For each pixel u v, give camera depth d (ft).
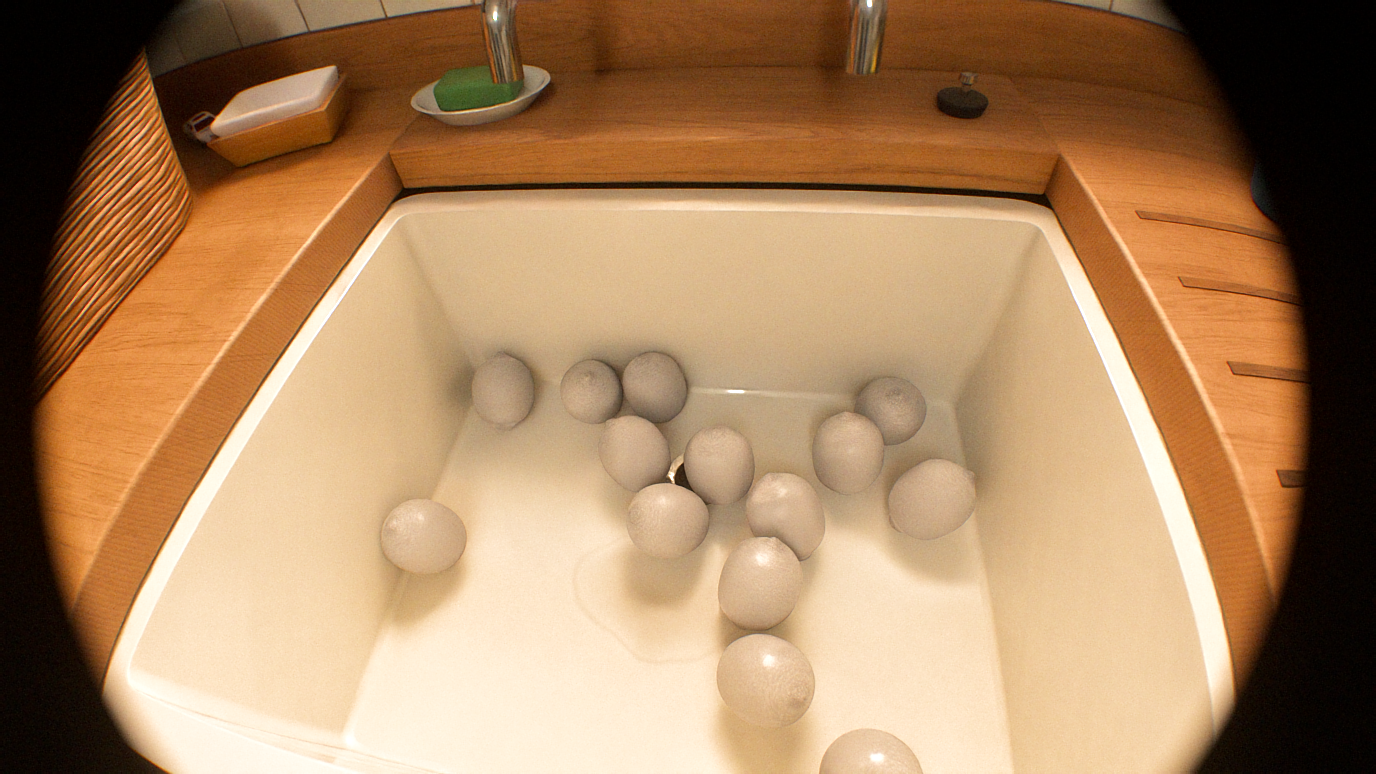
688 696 1.411
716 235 1.513
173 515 0.965
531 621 1.561
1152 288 0.973
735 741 1.336
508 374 1.848
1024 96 1.493
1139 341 0.995
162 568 0.920
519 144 1.492
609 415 1.846
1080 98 1.479
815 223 1.443
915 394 1.640
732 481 1.575
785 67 1.676
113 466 0.903
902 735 1.307
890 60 1.610
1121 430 0.980
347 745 1.364
